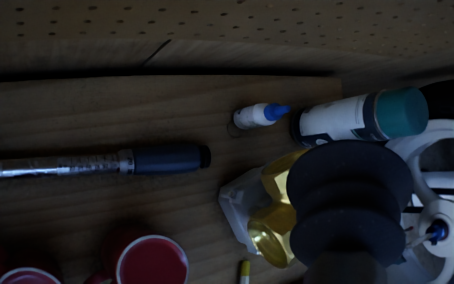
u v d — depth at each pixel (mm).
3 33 241
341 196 59
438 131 707
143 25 284
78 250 424
